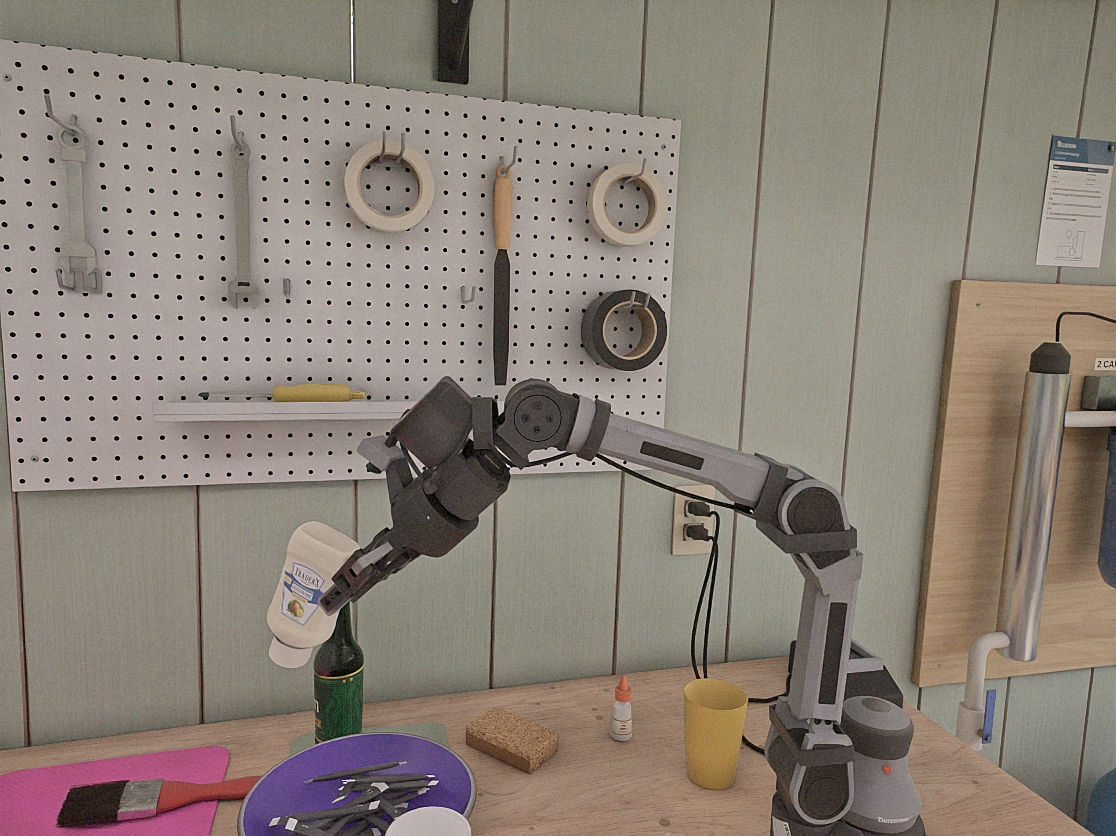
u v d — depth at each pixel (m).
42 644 1.018
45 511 0.996
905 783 0.889
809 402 1.296
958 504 1.391
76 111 0.924
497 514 1.169
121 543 1.026
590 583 1.229
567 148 1.095
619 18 1.112
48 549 1.003
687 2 1.137
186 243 0.976
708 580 1.291
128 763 0.987
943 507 1.382
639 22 1.122
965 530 1.404
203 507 1.048
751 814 0.932
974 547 1.415
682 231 1.187
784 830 0.801
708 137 1.177
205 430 1.014
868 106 1.246
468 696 1.175
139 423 0.990
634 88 1.133
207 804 0.913
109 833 0.864
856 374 1.314
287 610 0.796
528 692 1.193
